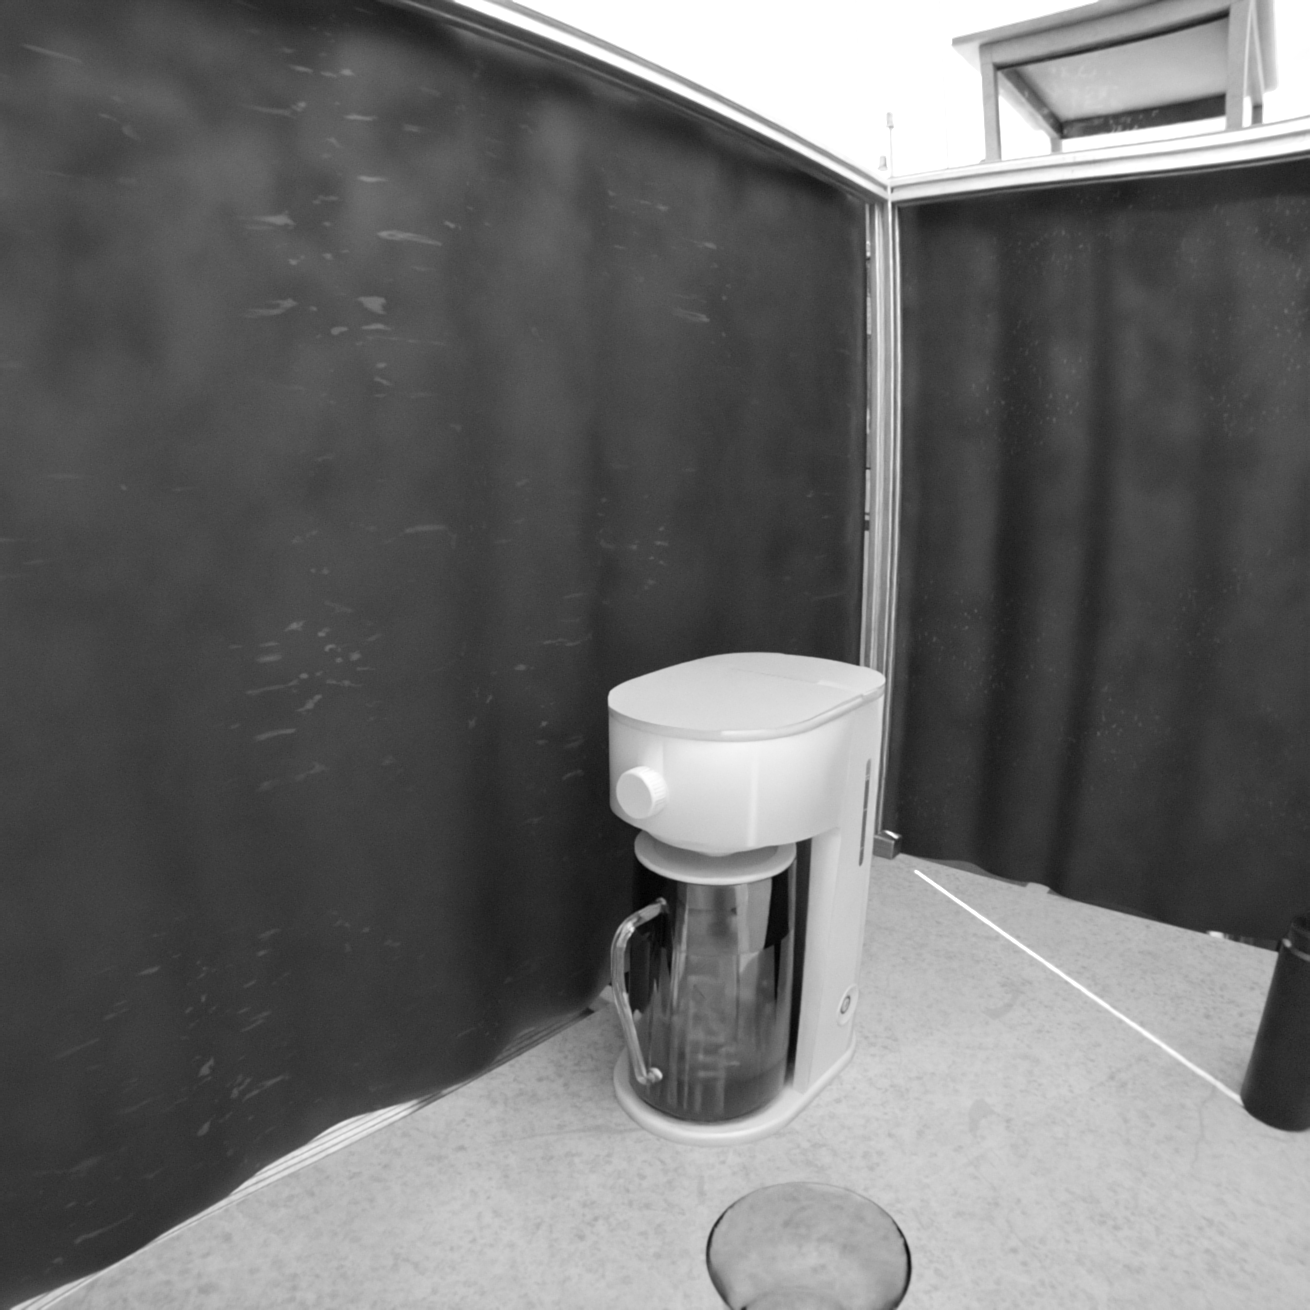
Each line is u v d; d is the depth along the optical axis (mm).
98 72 391
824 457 971
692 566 829
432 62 541
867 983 820
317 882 584
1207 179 752
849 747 609
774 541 932
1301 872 788
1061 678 955
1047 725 970
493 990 705
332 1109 610
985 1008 760
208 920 518
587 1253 500
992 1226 501
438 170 562
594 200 681
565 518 702
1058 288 879
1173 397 822
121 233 421
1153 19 2029
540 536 691
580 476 709
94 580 438
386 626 588
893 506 1034
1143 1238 475
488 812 685
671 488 795
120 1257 462
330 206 514
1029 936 884
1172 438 830
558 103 636
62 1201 436
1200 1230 476
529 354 660
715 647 882
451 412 604
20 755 411
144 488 460
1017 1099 628
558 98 635
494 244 623
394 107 528
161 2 411
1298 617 761
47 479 410
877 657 1073
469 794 658
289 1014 574
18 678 408
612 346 727
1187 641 849
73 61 380
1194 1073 626
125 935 465
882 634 1062
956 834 1078
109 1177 455
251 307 496
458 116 569
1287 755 784
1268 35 2134
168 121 430
